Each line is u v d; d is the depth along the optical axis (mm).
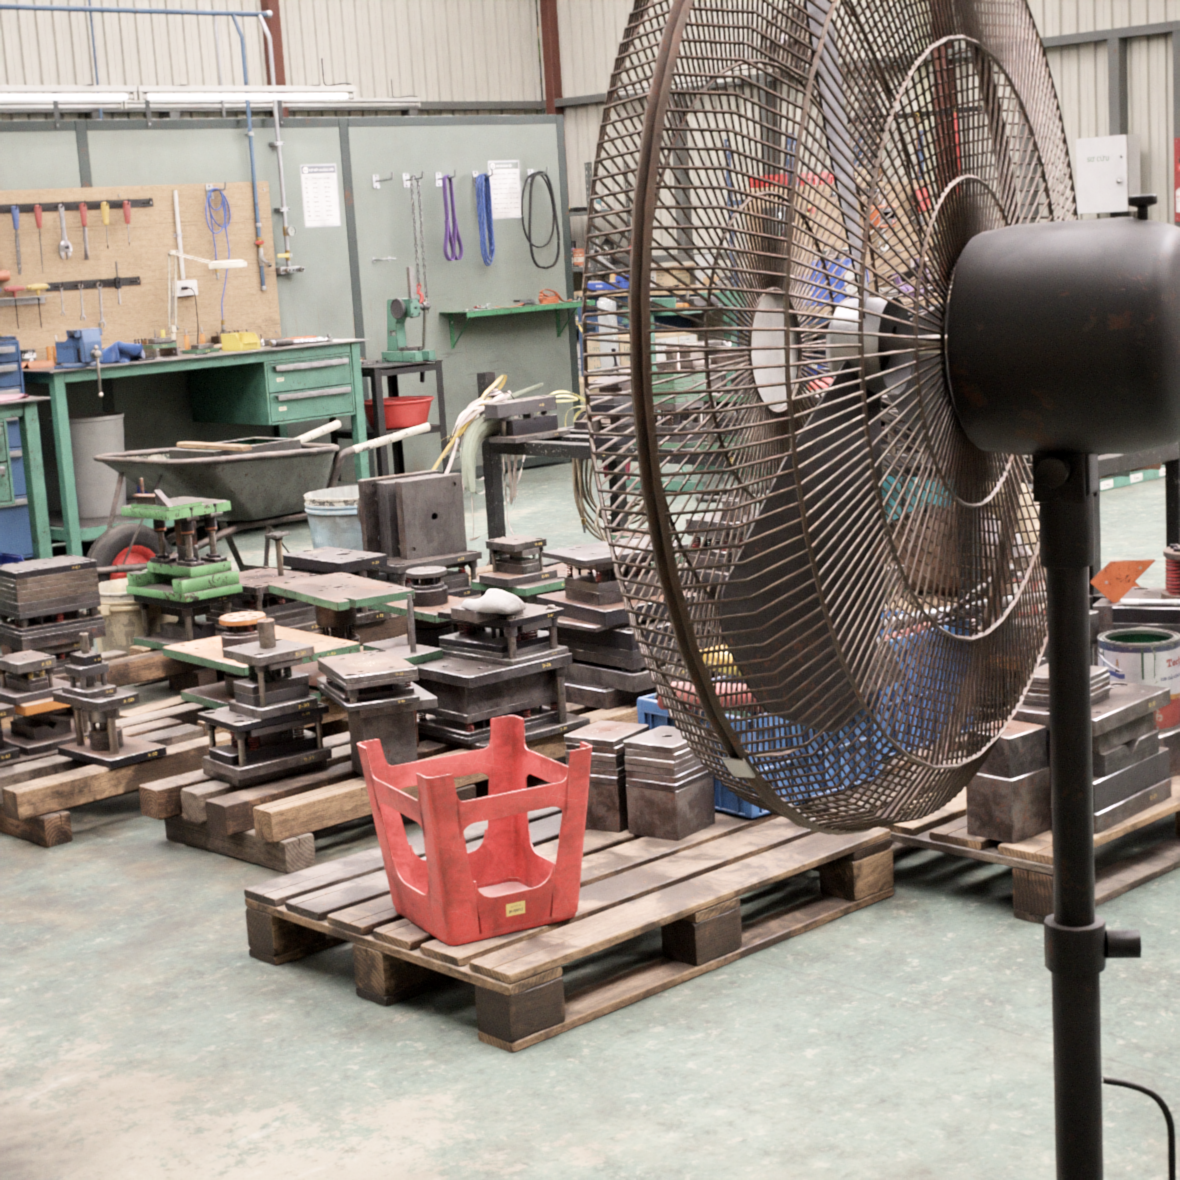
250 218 10266
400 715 4652
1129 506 8975
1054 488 1569
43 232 9504
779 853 3948
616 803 4134
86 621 6057
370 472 10941
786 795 1495
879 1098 3155
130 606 6469
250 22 14734
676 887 3783
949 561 1564
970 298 1516
